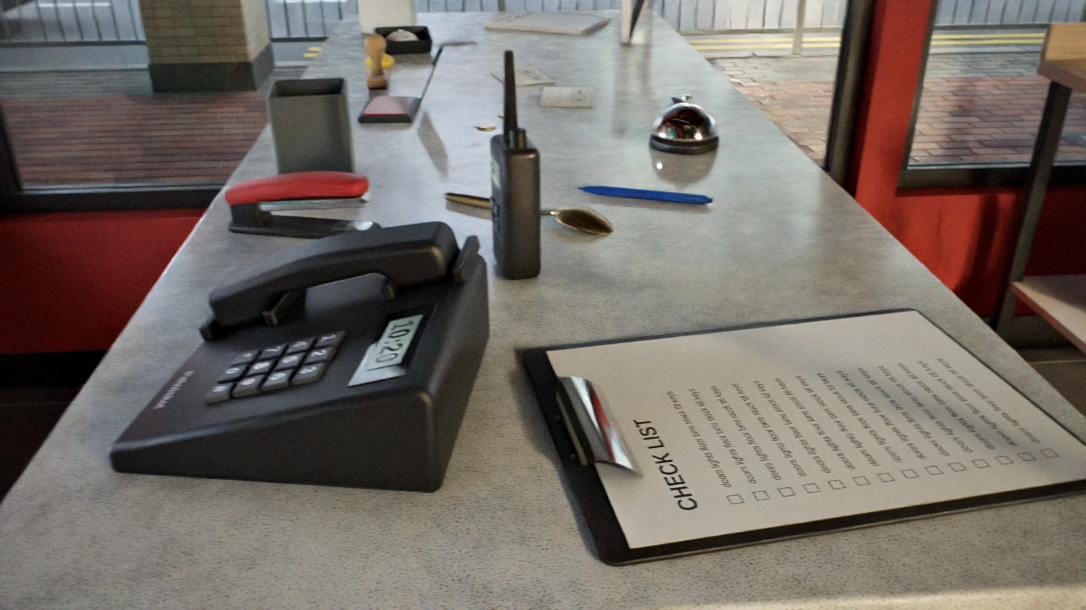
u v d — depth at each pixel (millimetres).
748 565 475
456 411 562
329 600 454
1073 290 2235
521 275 775
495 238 793
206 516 511
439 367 520
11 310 2260
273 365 568
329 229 863
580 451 545
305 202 855
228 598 456
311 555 483
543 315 723
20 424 2206
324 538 494
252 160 1074
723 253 828
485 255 827
